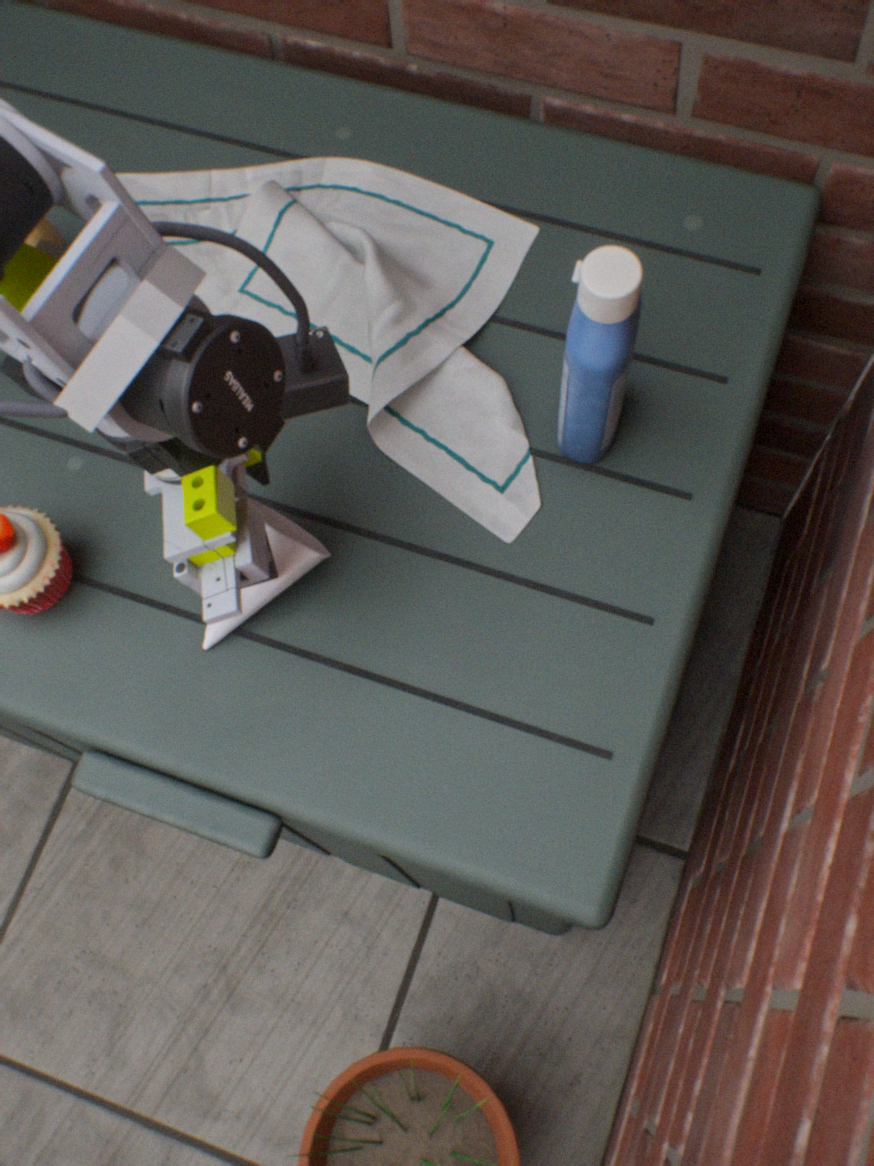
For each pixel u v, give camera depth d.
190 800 0.689
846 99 0.760
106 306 0.492
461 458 0.744
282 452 0.758
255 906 1.253
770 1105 0.550
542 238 0.799
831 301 0.959
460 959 1.218
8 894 1.278
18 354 0.472
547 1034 1.187
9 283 0.508
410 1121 1.040
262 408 0.501
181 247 0.808
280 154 0.841
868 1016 0.443
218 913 1.254
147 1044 1.214
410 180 0.823
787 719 0.852
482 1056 1.185
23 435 0.778
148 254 0.482
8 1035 1.228
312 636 0.713
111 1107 1.197
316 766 0.685
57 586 0.721
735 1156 0.589
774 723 0.932
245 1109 1.185
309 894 1.253
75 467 0.766
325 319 0.774
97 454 0.768
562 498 0.732
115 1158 1.178
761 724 0.993
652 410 0.748
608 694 0.687
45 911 1.269
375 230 0.811
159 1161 1.174
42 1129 1.192
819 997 0.511
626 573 0.712
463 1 0.795
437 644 0.705
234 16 0.893
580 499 0.731
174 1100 1.194
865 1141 0.402
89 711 0.708
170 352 0.460
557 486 0.735
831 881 0.555
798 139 0.807
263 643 0.714
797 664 0.885
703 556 0.712
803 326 1.003
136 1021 1.223
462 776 0.677
